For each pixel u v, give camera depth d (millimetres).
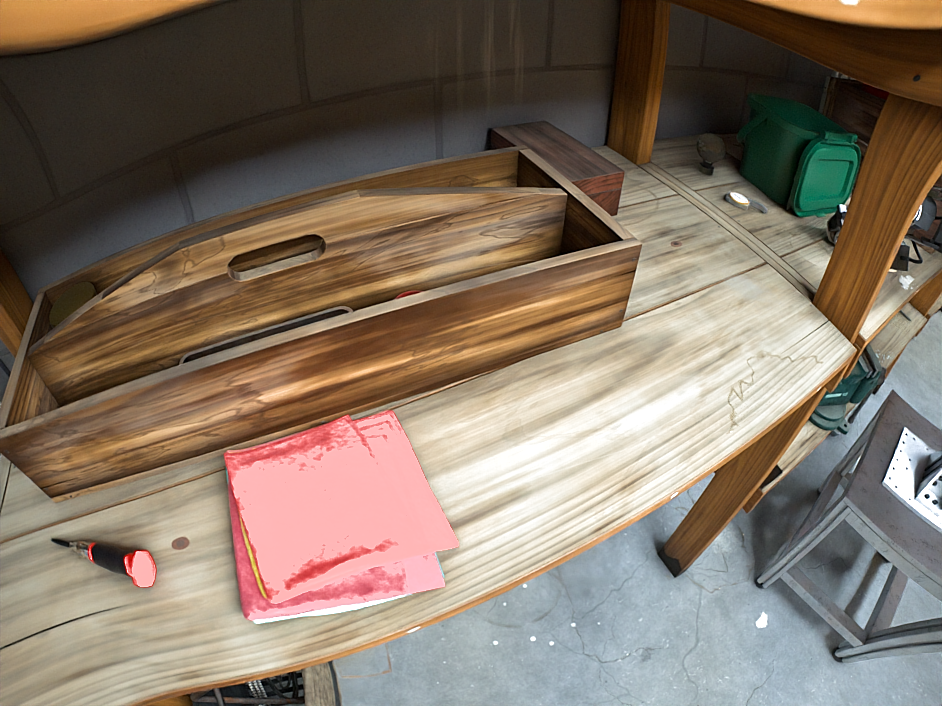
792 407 503
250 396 428
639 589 1169
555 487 446
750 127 798
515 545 408
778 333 584
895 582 929
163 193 637
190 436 427
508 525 421
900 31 357
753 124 787
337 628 353
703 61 911
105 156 543
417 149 799
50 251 570
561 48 774
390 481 421
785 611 1055
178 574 369
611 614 1126
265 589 339
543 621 1124
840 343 572
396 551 369
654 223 749
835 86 849
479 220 556
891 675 888
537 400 514
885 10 154
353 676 1011
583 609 1141
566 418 499
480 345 508
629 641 1069
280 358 416
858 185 482
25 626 306
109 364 463
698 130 1047
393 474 430
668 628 1083
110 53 454
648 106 813
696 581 1168
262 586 343
